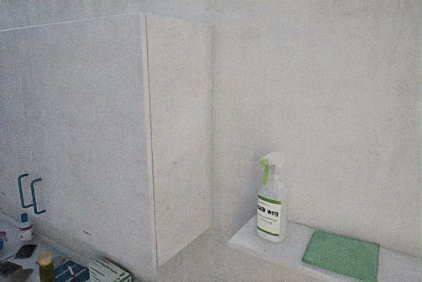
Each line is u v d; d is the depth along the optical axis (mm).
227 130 1014
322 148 854
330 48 792
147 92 760
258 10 878
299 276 972
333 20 776
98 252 1595
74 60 876
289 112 886
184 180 939
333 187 858
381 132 765
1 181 1321
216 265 1158
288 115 889
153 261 863
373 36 735
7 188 1300
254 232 889
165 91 814
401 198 769
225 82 983
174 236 932
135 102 772
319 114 840
